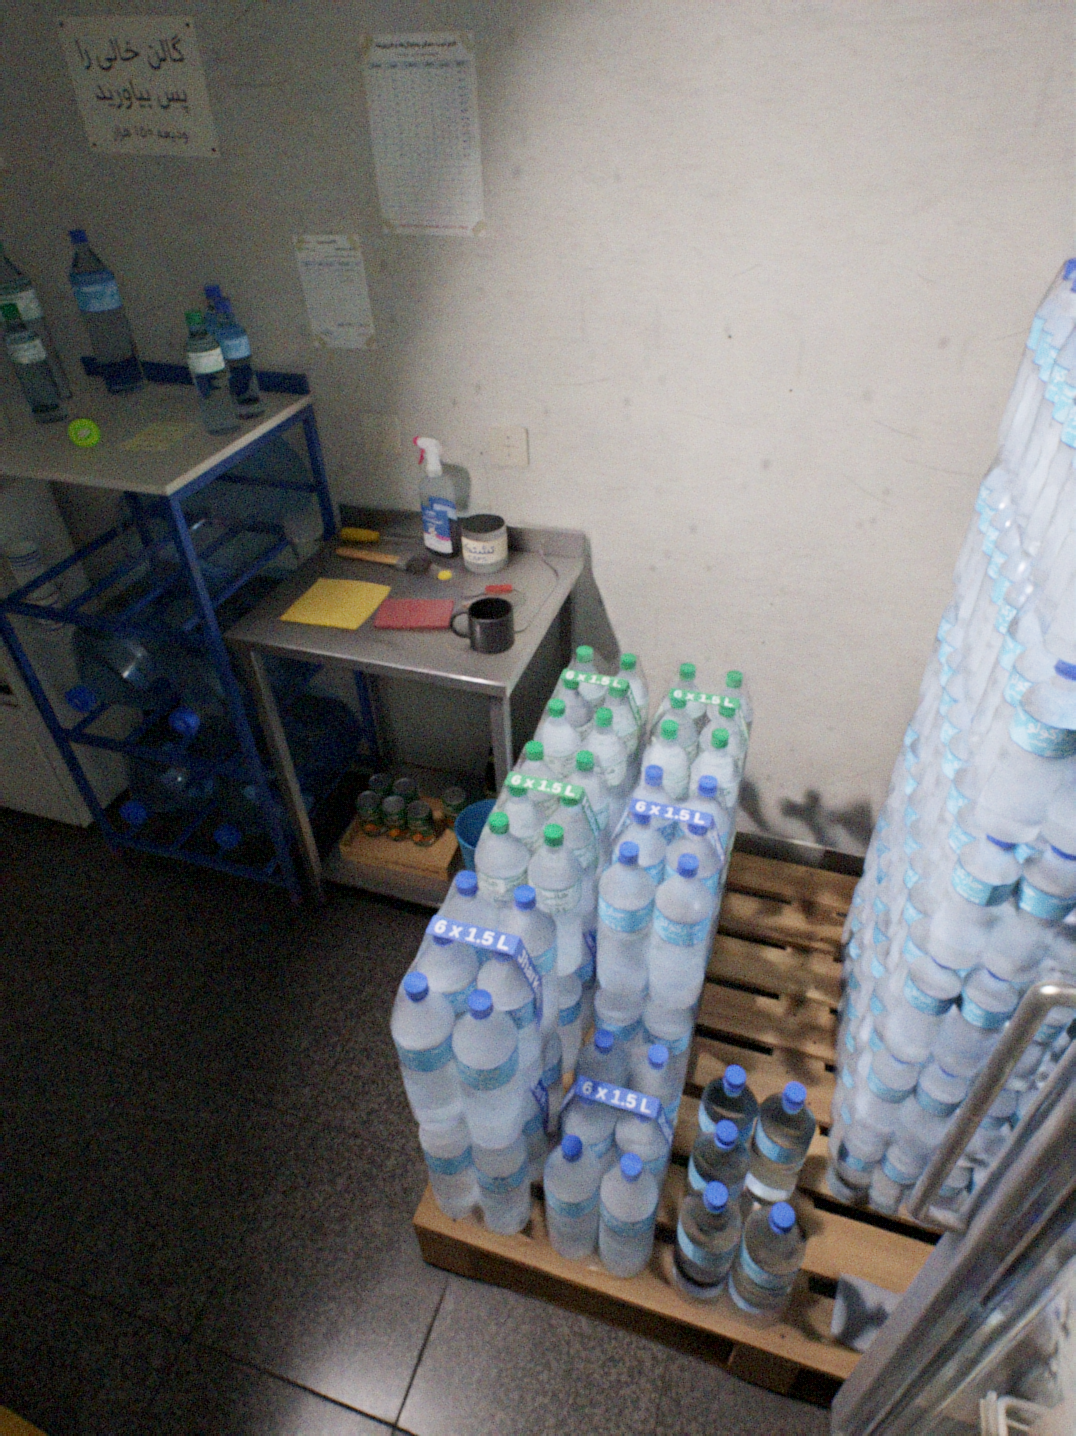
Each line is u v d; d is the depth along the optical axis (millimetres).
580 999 1538
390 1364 1458
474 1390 1427
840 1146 1405
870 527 1684
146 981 2064
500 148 1485
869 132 1314
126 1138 1769
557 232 1538
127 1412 1416
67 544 2198
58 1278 1572
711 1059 1671
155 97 1611
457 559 1907
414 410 1839
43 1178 1711
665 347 1599
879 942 1446
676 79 1349
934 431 1542
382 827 2237
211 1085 1855
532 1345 1474
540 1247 1421
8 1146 1763
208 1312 1525
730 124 1363
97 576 2474
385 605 1745
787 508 1713
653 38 1327
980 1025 1091
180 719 1874
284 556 2205
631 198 1469
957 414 1514
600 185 1471
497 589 1788
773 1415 1391
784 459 1656
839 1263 1391
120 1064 1898
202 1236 1621
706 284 1513
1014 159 1280
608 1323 1485
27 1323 1518
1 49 1648
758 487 1706
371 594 1789
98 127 1679
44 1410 1421
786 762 2102
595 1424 1388
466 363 1739
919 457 1577
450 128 1489
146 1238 1621
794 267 1455
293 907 2227
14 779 2357
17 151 1764
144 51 1568
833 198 1379
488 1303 1524
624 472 1775
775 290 1485
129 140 1676
